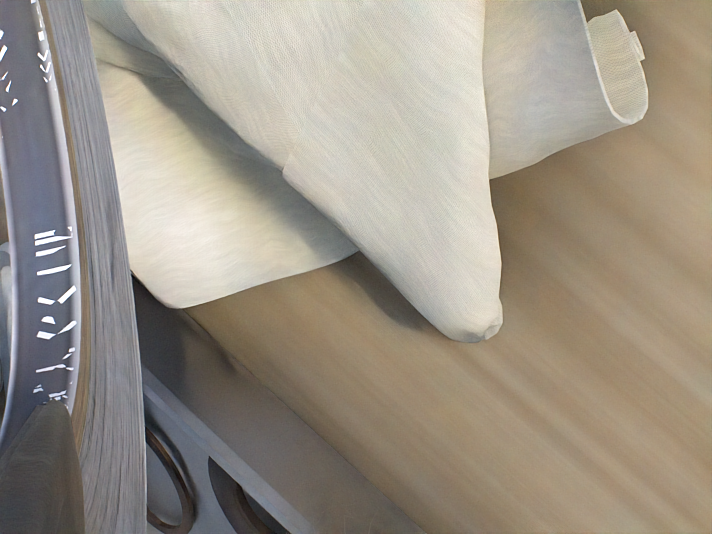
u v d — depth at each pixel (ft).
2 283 1.775
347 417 1.633
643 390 1.287
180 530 2.027
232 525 1.870
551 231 1.266
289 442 1.657
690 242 1.163
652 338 1.247
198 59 1.256
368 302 1.498
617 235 1.215
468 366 1.440
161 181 1.540
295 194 1.475
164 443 1.959
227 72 1.249
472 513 1.563
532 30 1.133
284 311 1.610
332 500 1.623
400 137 1.204
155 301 1.734
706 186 1.123
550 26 1.100
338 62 1.198
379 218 1.258
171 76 1.450
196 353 1.702
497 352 1.399
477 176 1.179
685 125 1.107
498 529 1.546
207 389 1.675
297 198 1.475
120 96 1.517
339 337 1.564
